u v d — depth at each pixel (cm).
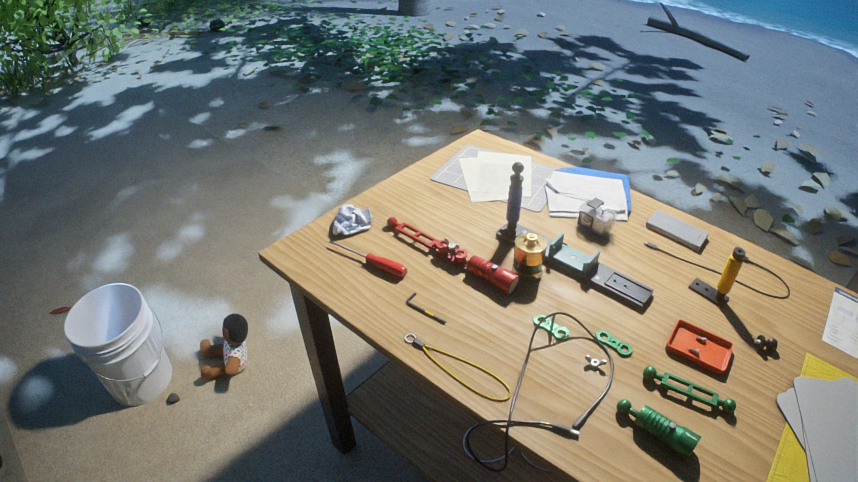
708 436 72.0
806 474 64.4
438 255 107.8
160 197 276.2
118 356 150.8
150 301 210.0
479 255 108.4
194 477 146.6
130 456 150.5
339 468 152.0
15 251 238.2
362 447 158.2
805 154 327.9
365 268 105.6
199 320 201.7
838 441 66.9
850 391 74.2
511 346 88.9
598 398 79.5
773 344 83.2
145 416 163.7
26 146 344.8
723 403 74.8
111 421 160.7
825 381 76.4
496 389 81.8
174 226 253.7
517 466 129.5
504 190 127.3
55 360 181.0
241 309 207.1
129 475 144.8
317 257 108.4
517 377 83.5
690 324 89.3
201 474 147.7
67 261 231.4
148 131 348.4
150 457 150.9
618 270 103.9
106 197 278.5
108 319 172.1
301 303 114.7
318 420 166.1
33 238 247.4
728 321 91.2
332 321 202.1
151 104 390.8
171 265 229.1
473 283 101.7
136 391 162.6
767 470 65.9
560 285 100.8
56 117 387.8
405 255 108.7
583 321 93.0
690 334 88.7
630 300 95.2
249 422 164.5
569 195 123.2
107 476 143.6
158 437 157.4
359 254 107.1
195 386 175.5
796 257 227.4
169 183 288.1
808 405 72.9
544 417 77.2
